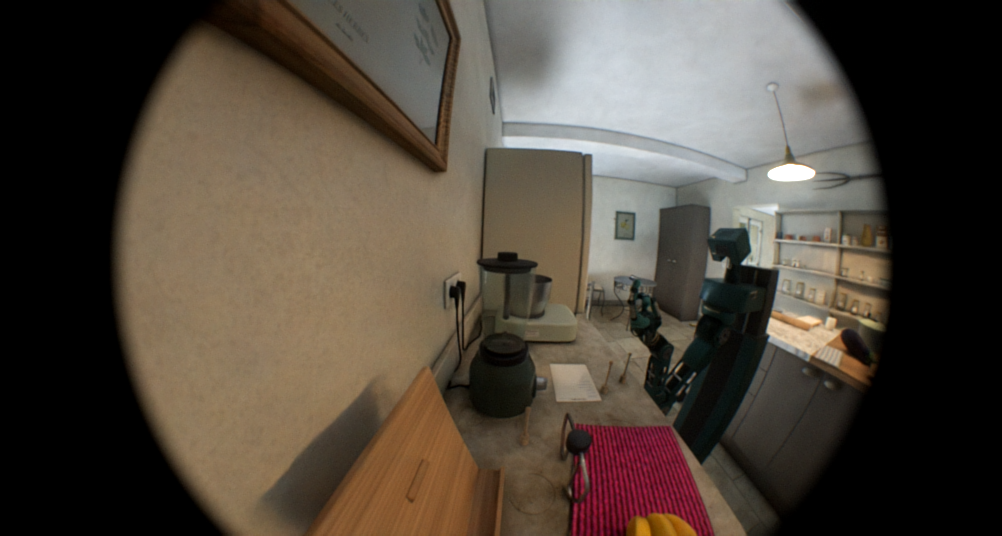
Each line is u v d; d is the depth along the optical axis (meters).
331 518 0.050
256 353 0.091
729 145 1.435
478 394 0.422
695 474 0.186
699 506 0.120
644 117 1.527
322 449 0.128
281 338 0.118
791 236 1.103
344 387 0.186
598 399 0.465
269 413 0.087
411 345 0.368
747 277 0.469
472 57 0.619
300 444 0.105
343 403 0.179
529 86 1.383
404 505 0.109
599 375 0.572
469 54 0.576
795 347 0.394
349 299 0.211
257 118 0.077
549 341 0.811
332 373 0.172
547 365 0.643
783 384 0.411
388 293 0.296
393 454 0.134
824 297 0.637
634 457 0.272
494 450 0.328
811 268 0.858
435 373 0.442
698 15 0.384
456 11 0.377
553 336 0.783
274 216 0.113
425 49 0.275
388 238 0.292
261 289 0.103
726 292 0.455
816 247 0.791
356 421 0.193
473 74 0.670
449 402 0.460
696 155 1.839
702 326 0.519
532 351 0.734
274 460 0.072
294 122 0.112
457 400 0.470
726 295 0.451
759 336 0.394
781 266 1.228
